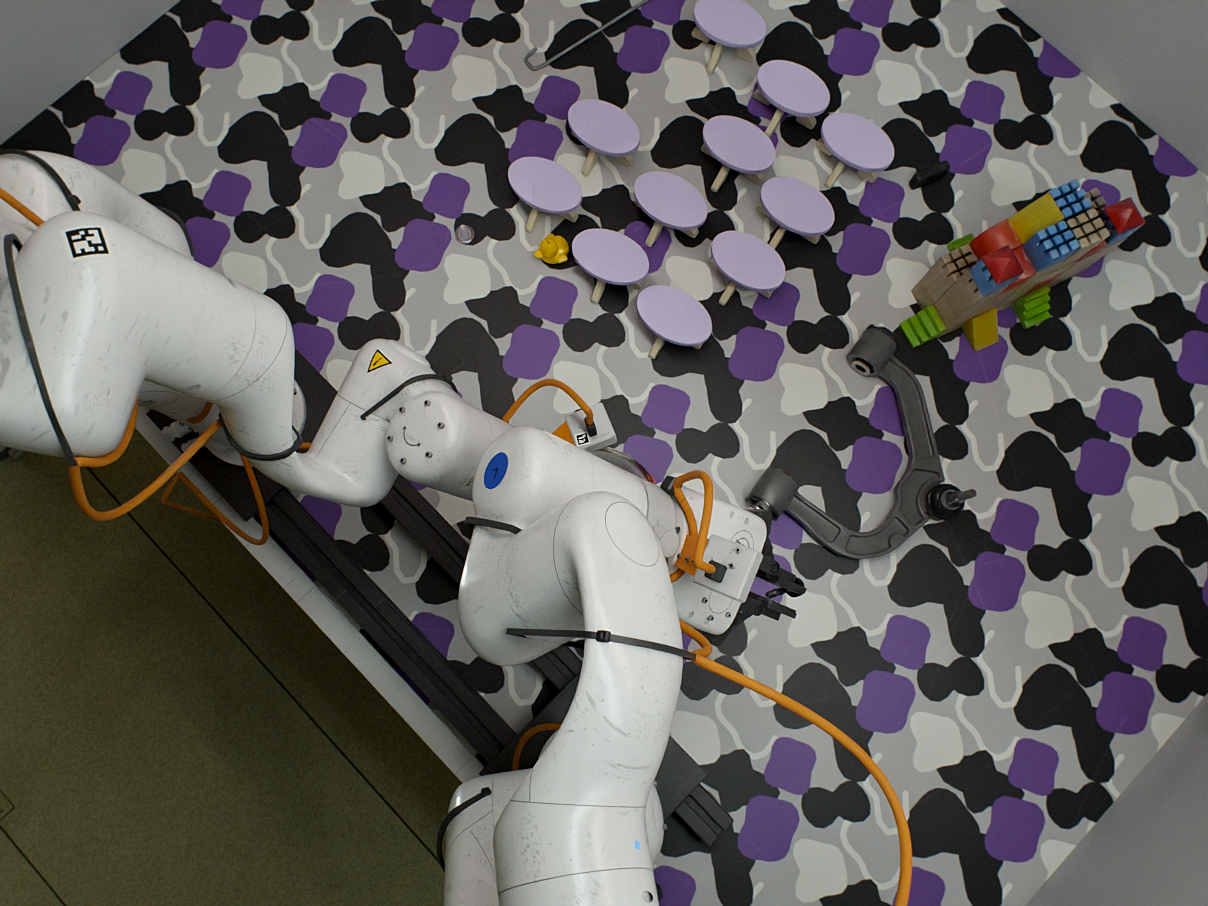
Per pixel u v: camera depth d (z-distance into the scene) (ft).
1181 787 3.211
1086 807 3.458
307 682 6.409
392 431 2.364
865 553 3.567
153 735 6.333
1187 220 3.899
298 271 3.817
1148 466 3.701
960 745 3.494
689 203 3.689
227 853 6.197
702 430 3.710
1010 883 3.405
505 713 3.499
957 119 3.975
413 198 3.882
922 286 3.717
